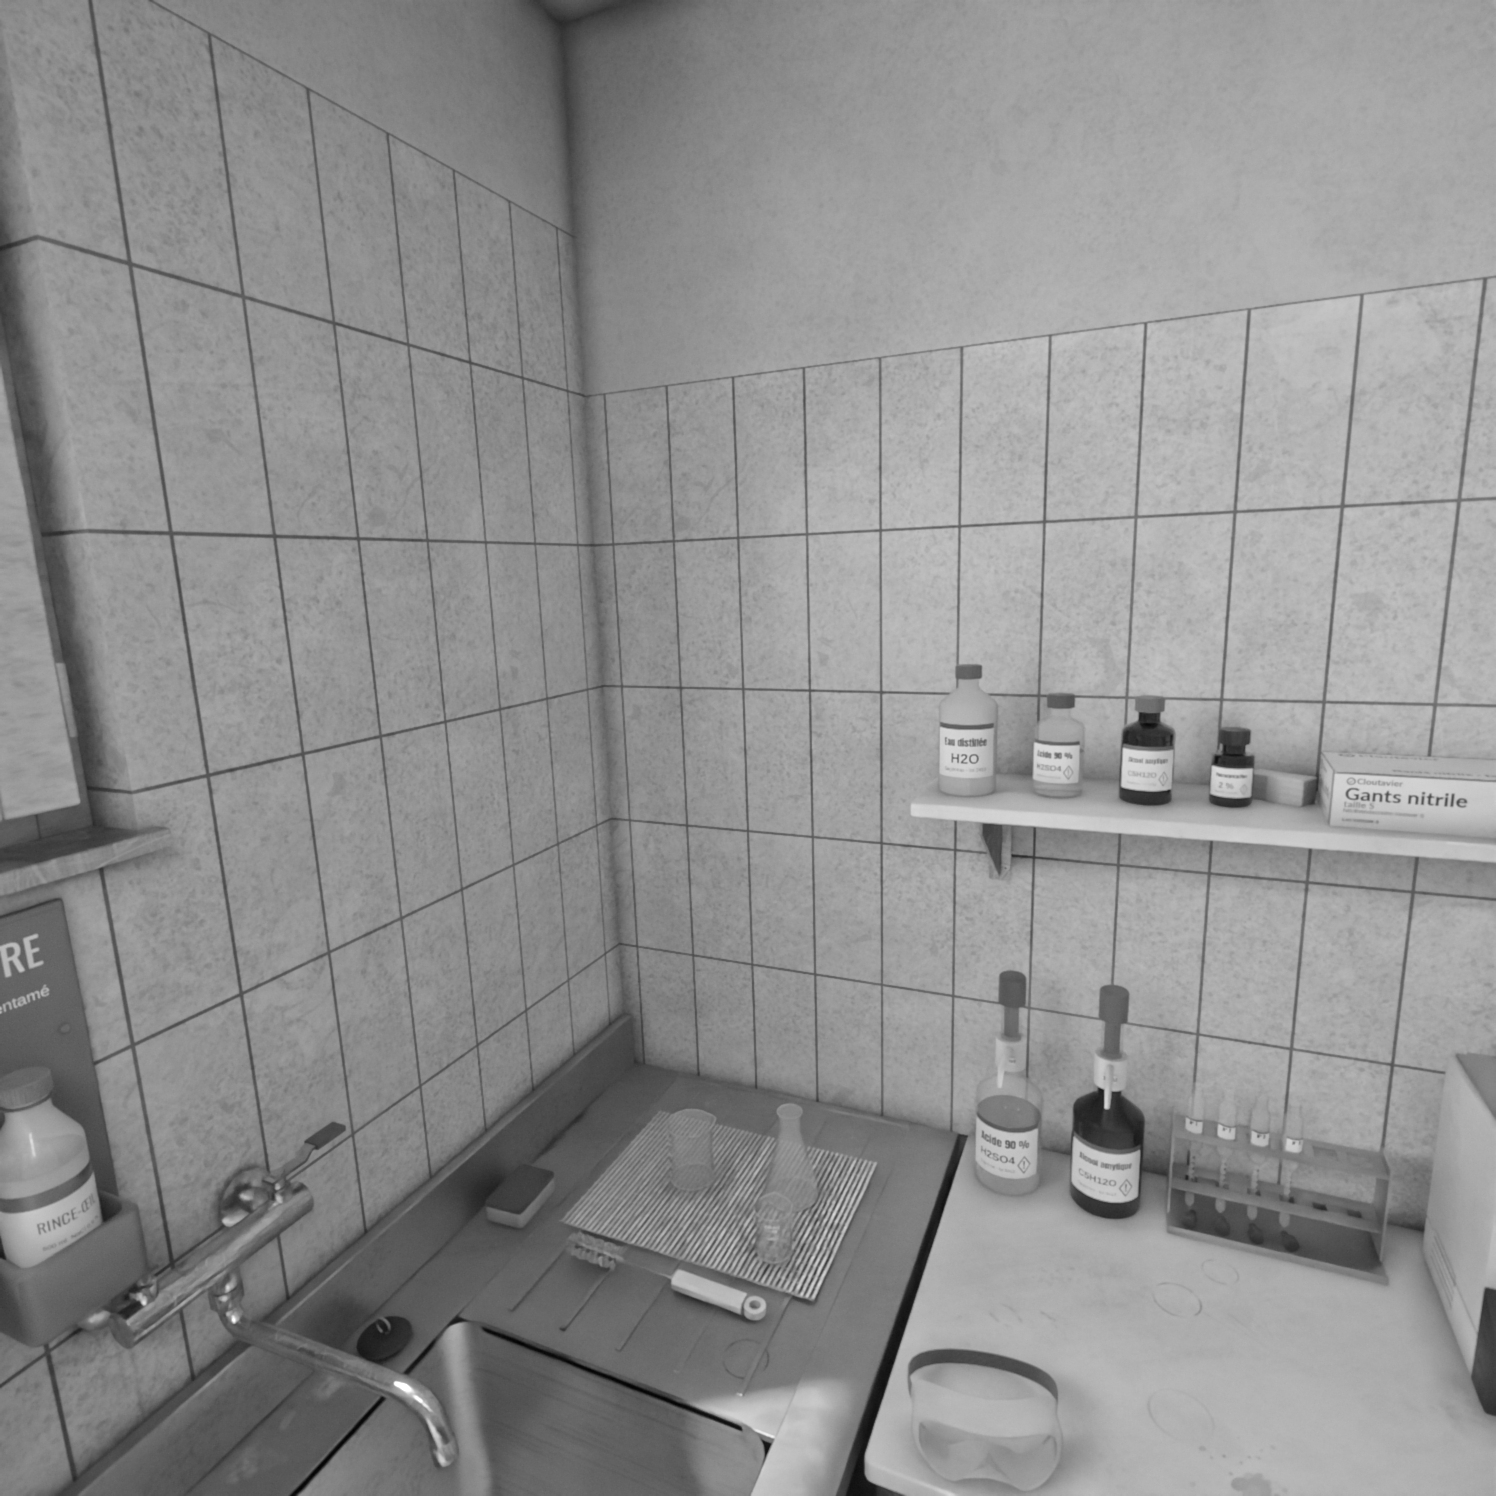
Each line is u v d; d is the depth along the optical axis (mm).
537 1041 1518
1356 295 1097
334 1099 1134
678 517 1521
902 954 1507
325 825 1101
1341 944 1239
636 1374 1081
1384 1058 1244
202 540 940
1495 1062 1124
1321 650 1182
